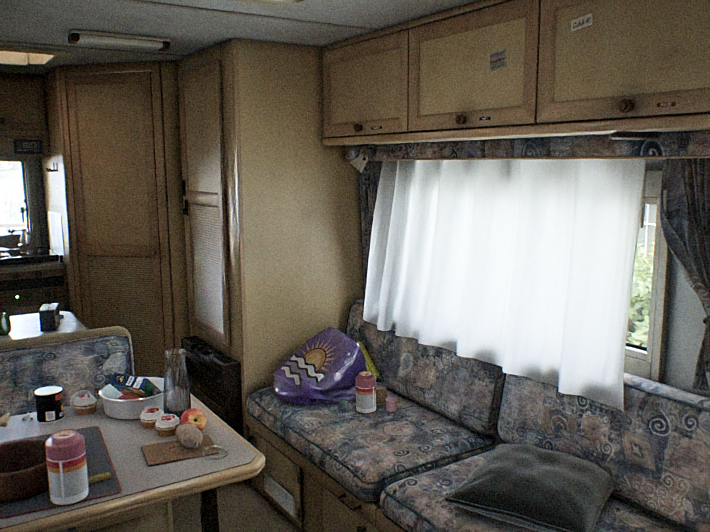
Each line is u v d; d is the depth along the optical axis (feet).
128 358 8.384
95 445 5.872
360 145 9.258
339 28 8.386
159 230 11.391
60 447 4.777
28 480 4.871
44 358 7.855
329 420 8.414
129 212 11.535
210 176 10.019
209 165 10.012
